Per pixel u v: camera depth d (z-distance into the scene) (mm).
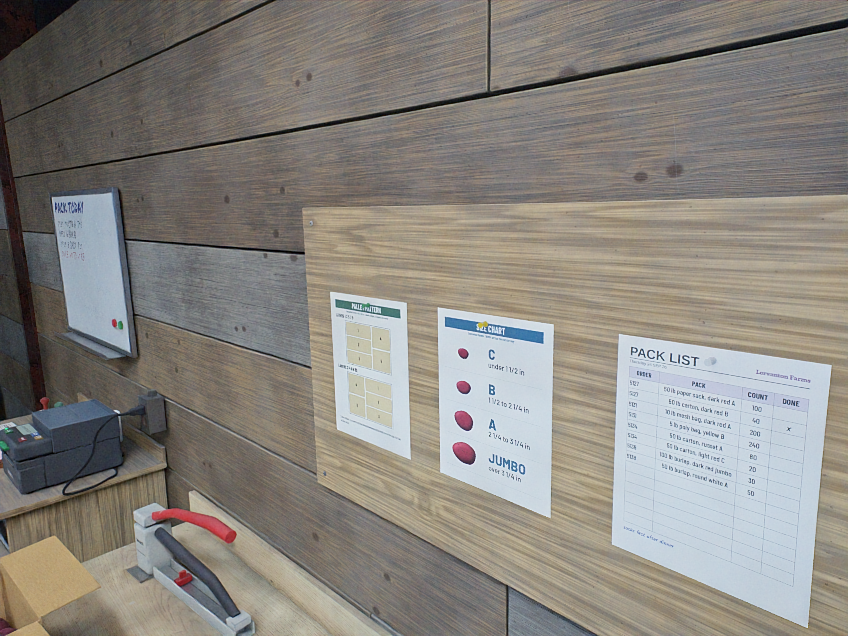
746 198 618
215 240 1512
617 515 776
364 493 1175
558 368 809
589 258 752
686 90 663
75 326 2435
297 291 1276
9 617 1328
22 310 3136
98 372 2368
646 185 708
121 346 2077
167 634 1348
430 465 1024
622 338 735
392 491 1110
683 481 707
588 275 757
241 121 1334
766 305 619
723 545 685
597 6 720
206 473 1759
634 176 717
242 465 1584
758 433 641
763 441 639
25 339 3217
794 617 645
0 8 2794
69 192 2216
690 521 708
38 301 2875
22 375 3358
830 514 607
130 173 1842
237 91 1327
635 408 736
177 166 1604
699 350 671
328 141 1127
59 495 1756
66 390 2747
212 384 1647
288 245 1277
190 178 1560
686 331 680
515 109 822
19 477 1740
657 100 686
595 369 769
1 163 3008
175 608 1432
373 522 1198
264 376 1434
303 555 1418
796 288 598
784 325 610
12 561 1314
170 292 1758
